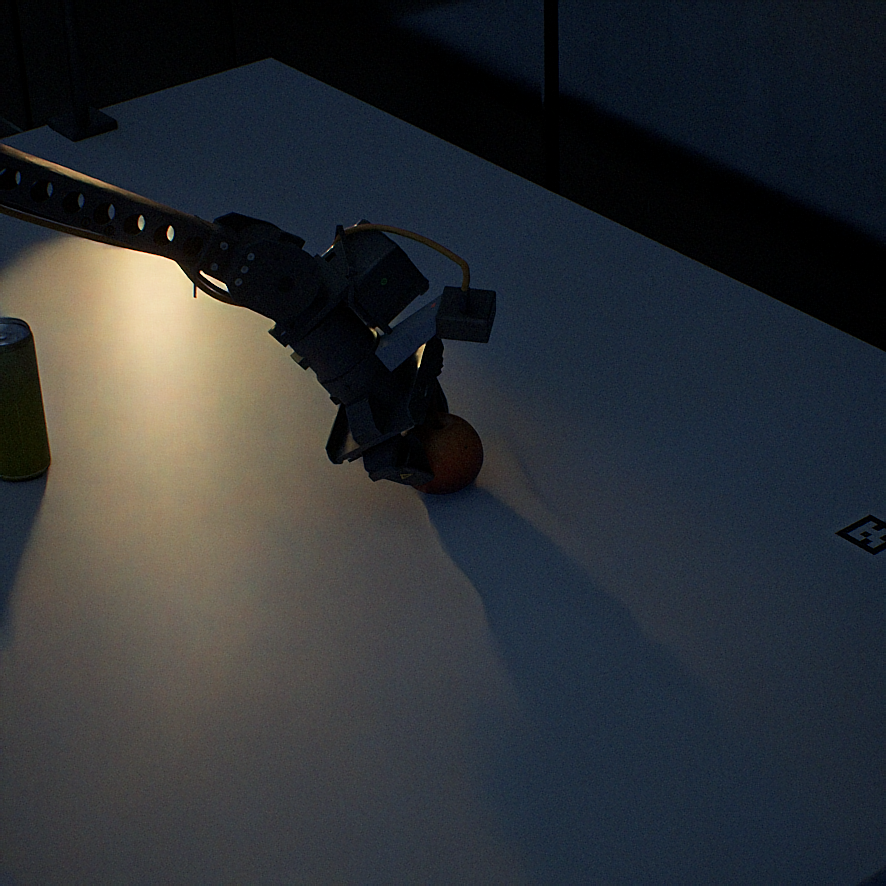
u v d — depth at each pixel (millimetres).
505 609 1732
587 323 2133
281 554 1810
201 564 1801
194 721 1625
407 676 1663
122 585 1780
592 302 2170
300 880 1474
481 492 1880
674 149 2352
